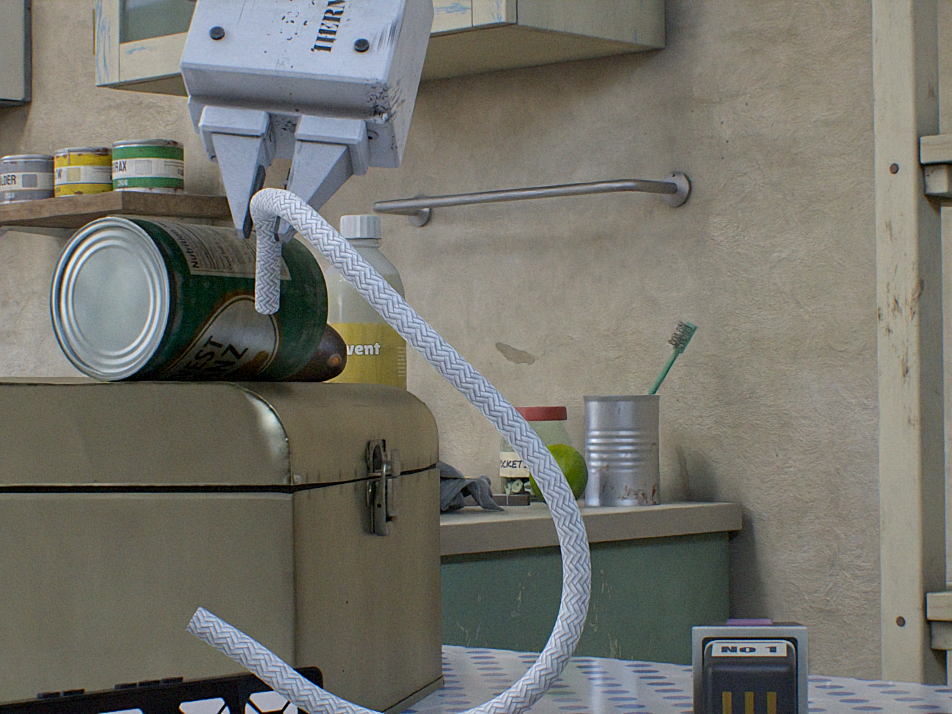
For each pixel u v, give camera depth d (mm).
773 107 2212
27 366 3007
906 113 1694
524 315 2426
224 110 932
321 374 1231
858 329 2147
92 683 1011
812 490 2182
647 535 2118
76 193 2748
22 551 1017
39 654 1015
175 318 998
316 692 832
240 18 934
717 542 2218
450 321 2498
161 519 1005
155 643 1006
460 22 2163
